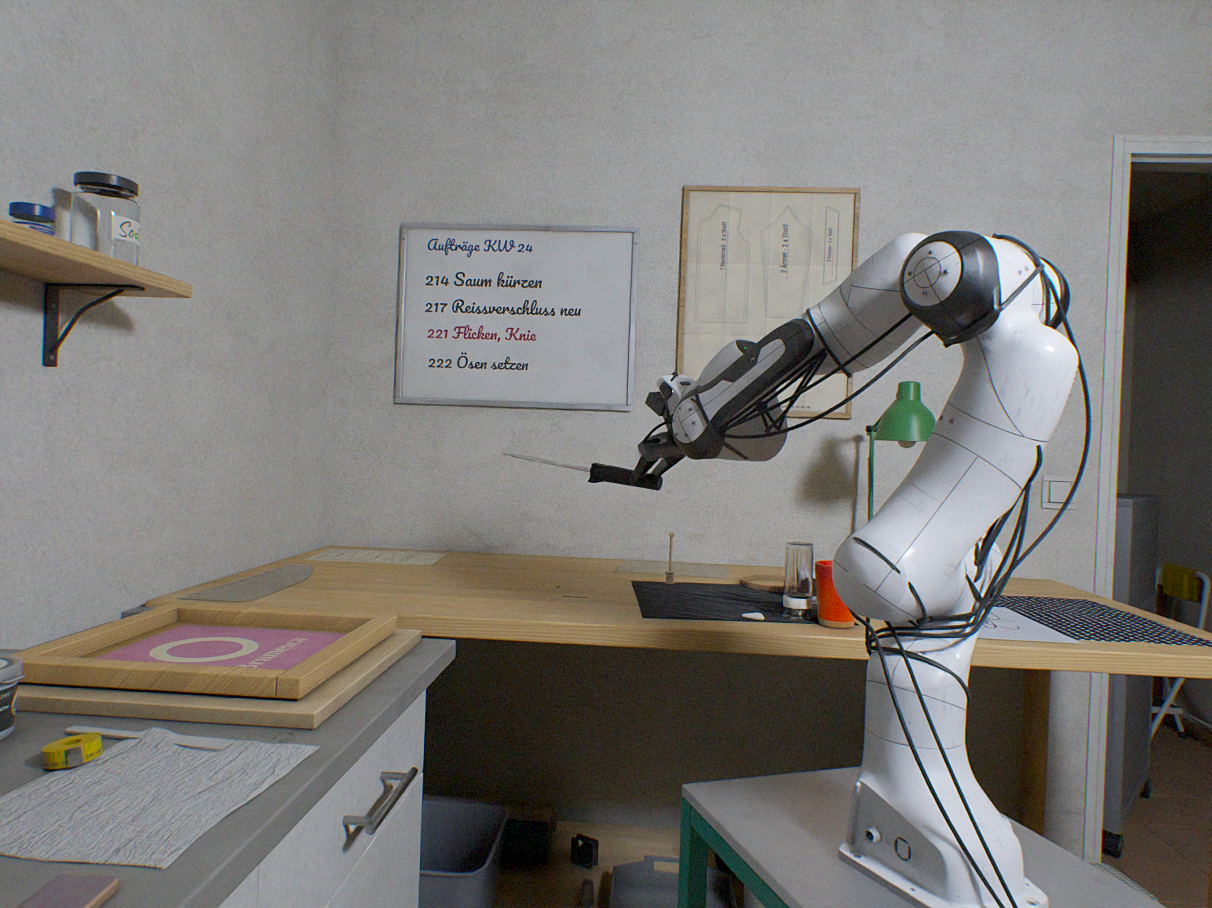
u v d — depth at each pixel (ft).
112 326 4.319
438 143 7.081
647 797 6.983
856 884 2.886
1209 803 9.506
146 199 4.562
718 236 6.888
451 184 7.075
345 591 5.053
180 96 4.843
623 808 6.998
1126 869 7.884
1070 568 6.724
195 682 2.978
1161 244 12.984
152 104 4.583
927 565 2.840
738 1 6.891
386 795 3.595
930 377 6.796
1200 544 11.791
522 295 7.009
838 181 6.840
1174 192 12.041
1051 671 6.739
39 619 3.881
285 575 5.541
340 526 7.162
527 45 7.021
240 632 3.868
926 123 6.787
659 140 6.945
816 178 6.853
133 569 4.572
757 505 6.903
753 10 6.883
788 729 6.895
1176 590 11.219
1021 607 5.364
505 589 5.326
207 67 5.115
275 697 3.001
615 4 6.965
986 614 3.042
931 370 6.795
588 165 6.989
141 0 4.454
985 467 2.808
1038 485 6.739
